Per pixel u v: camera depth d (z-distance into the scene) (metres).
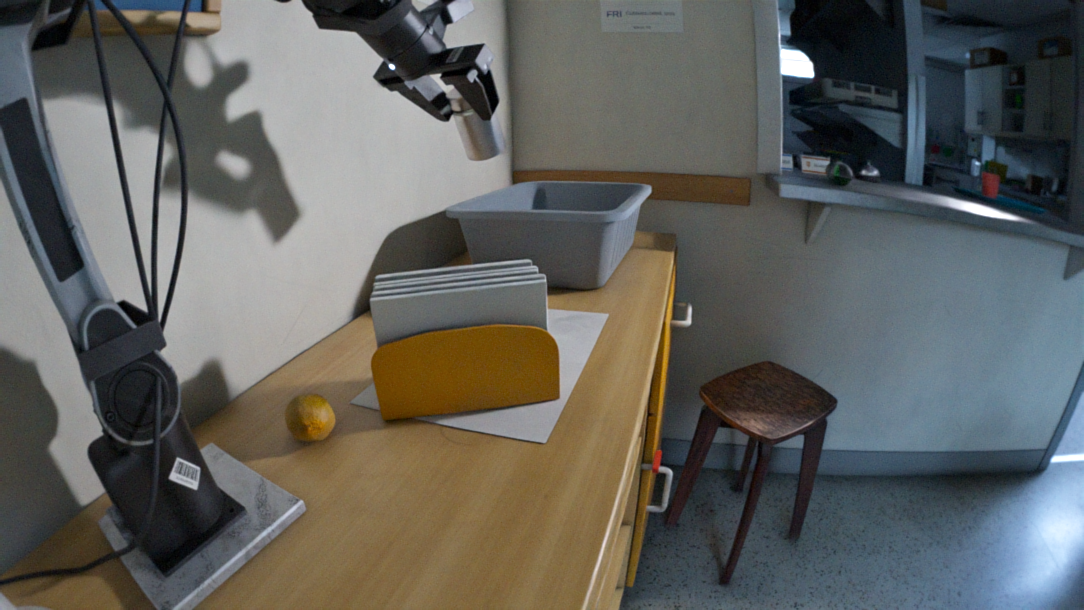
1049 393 0.900
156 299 0.211
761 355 1.237
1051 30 1.855
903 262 1.007
